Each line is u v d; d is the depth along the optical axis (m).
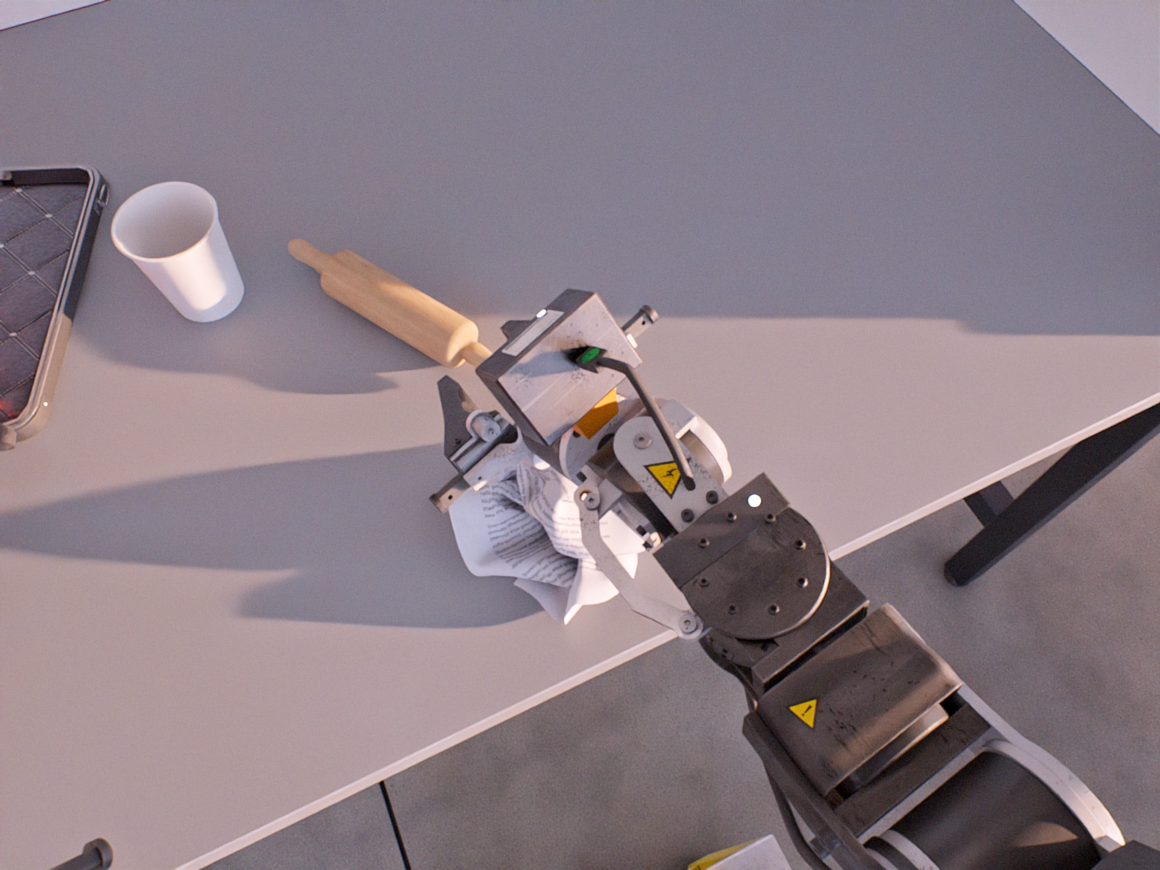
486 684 0.602
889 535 1.450
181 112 0.860
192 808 0.566
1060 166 0.823
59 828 0.561
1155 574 1.417
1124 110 0.857
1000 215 0.795
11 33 0.915
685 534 0.382
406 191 0.811
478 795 1.266
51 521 0.659
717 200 0.805
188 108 0.863
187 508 0.664
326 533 0.654
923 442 0.688
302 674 0.605
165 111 0.861
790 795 0.373
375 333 0.738
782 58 0.893
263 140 0.842
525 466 0.642
